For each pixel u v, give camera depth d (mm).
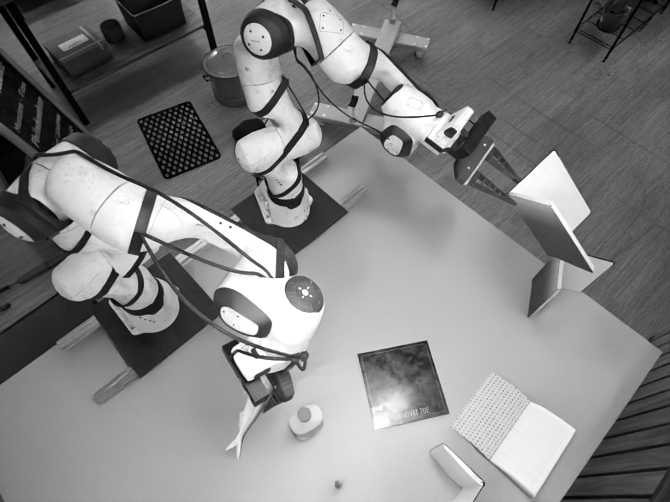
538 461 1156
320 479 1176
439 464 1193
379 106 3156
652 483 1227
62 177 676
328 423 1246
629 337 1377
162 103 3155
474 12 3716
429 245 1535
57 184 677
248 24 951
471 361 1336
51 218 721
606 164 2906
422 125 997
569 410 1268
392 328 1385
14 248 2560
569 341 1369
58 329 2314
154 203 707
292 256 800
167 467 1188
